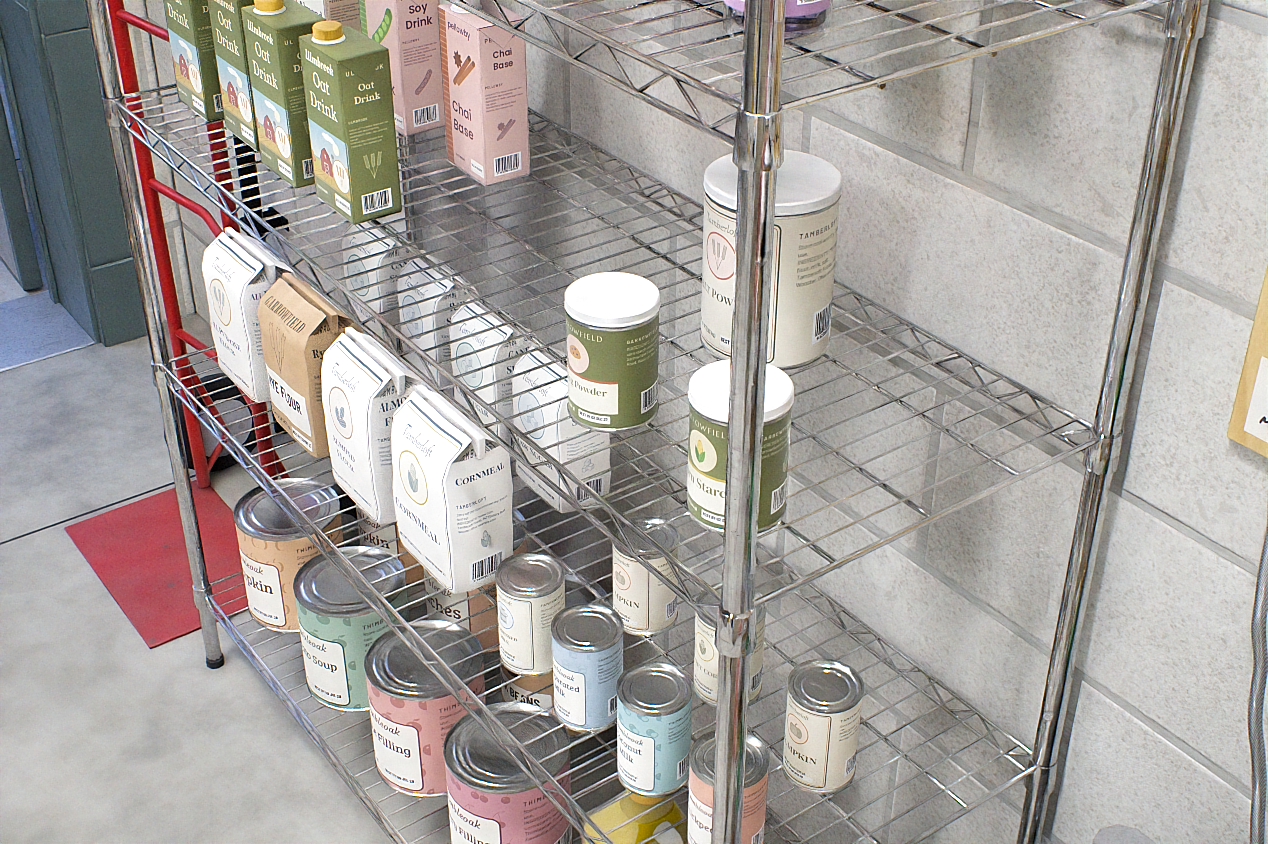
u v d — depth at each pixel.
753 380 1.099
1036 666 1.650
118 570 2.820
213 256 2.190
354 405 1.912
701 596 1.697
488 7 1.822
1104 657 1.563
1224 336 1.324
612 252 2.069
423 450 1.805
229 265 2.161
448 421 1.822
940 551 1.717
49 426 3.221
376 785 2.396
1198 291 1.334
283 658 2.635
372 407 1.893
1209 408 1.360
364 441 1.920
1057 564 1.575
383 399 1.894
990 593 1.672
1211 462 1.377
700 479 1.290
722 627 1.219
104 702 2.546
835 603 1.862
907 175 1.573
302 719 2.315
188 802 2.366
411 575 2.528
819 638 1.963
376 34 1.961
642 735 1.561
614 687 1.664
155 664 2.622
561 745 1.997
